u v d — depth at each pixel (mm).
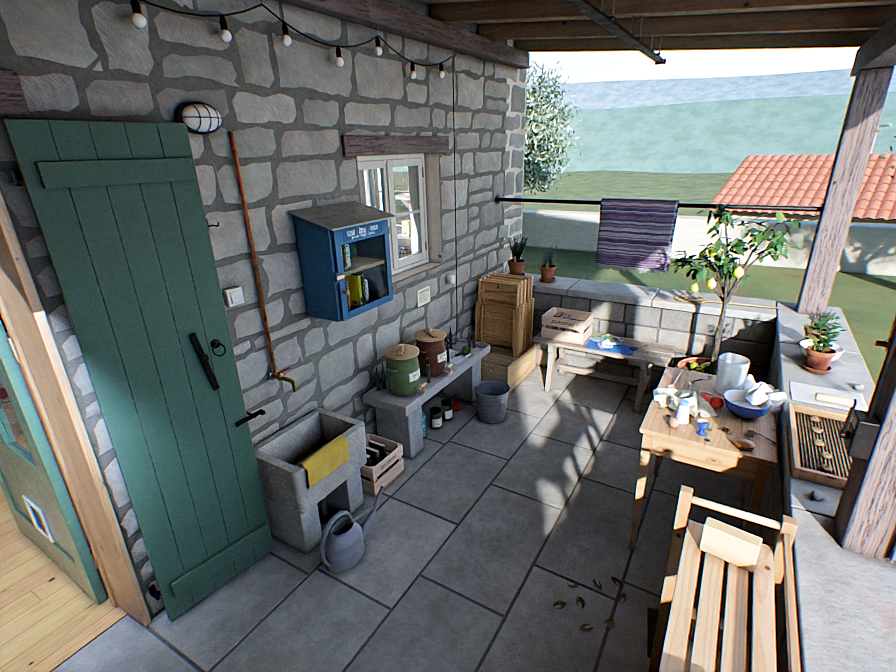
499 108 4260
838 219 3252
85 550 2221
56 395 1810
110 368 1804
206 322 2044
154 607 2241
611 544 2587
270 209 2413
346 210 2682
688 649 1538
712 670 1122
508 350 4461
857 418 1401
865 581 1408
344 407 3152
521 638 2110
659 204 3806
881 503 1425
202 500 2206
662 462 3233
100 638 2168
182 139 1829
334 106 2645
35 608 2321
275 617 2234
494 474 3154
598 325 4246
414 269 3717
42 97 1591
